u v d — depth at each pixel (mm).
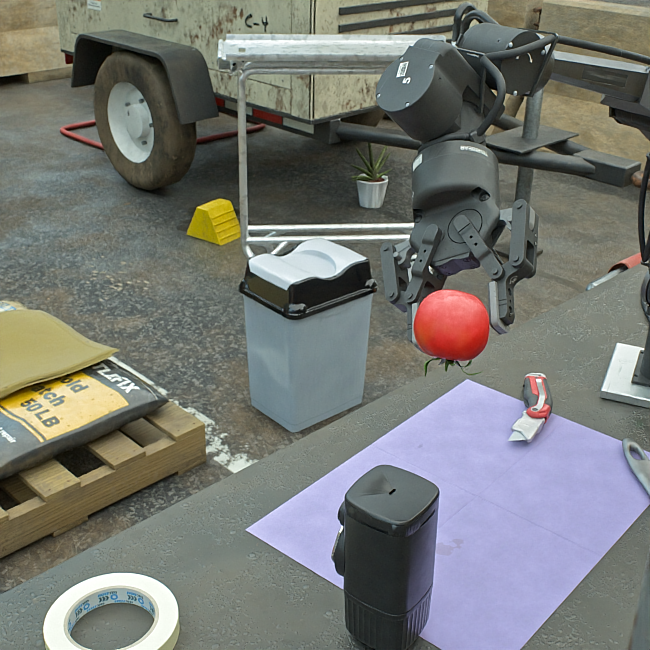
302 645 830
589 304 1476
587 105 4980
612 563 935
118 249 3874
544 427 1154
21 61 6490
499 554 942
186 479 2472
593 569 927
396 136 3790
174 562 923
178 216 4236
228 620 855
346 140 5331
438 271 783
